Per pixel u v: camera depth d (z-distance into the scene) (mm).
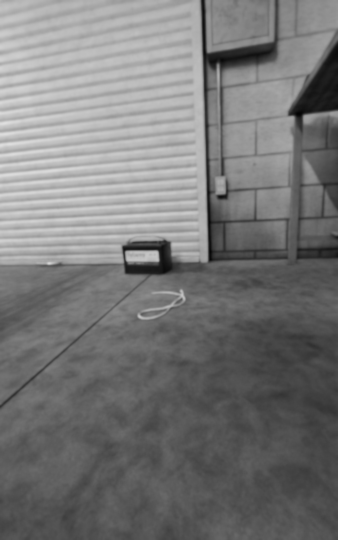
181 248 1791
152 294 1166
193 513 321
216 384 552
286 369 588
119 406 505
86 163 1797
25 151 1865
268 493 338
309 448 397
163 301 1069
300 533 296
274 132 1590
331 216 1639
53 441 435
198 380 568
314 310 898
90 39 1627
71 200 1871
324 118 1526
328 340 700
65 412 497
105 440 431
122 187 1778
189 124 1617
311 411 467
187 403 502
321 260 1647
